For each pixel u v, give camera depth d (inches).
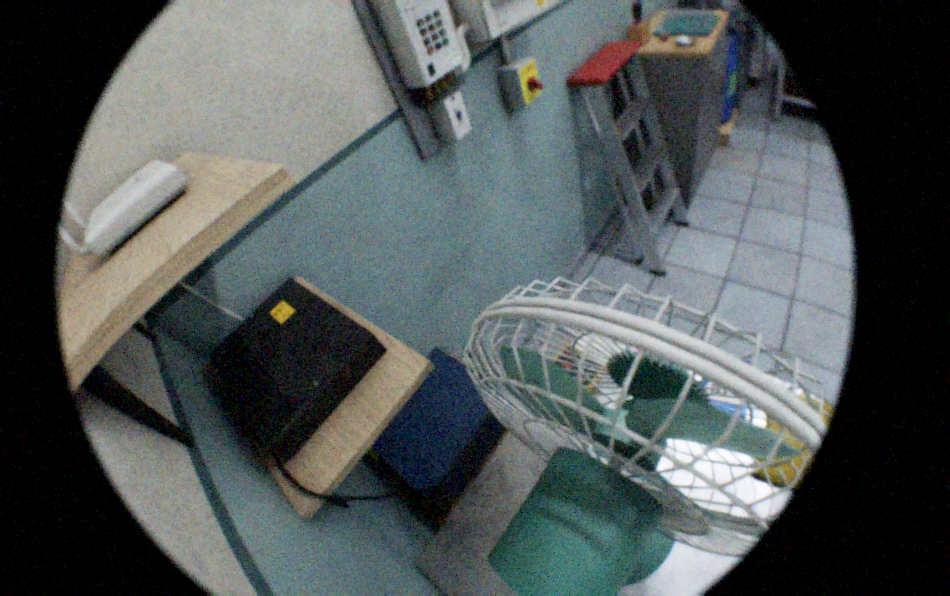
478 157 40.57
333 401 17.57
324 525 15.64
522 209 51.04
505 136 43.06
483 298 50.53
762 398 5.21
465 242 43.55
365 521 20.57
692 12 62.55
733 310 55.86
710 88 58.27
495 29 31.38
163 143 18.99
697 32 52.64
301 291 22.74
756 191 70.86
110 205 11.60
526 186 49.98
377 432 16.62
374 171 30.96
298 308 21.61
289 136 24.67
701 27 53.92
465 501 21.00
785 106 87.30
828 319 47.99
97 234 10.13
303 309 21.37
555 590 7.34
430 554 19.46
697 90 53.06
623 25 58.46
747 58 91.49
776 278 56.47
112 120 16.36
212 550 8.11
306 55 23.56
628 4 57.81
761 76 94.08
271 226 25.77
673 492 7.22
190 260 8.78
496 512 20.02
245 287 25.62
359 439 16.27
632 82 57.47
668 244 69.80
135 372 13.52
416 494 35.04
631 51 50.26
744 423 6.05
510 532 9.07
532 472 20.94
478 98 37.62
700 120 57.32
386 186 32.40
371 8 25.29
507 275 53.59
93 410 8.58
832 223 58.36
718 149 84.09
